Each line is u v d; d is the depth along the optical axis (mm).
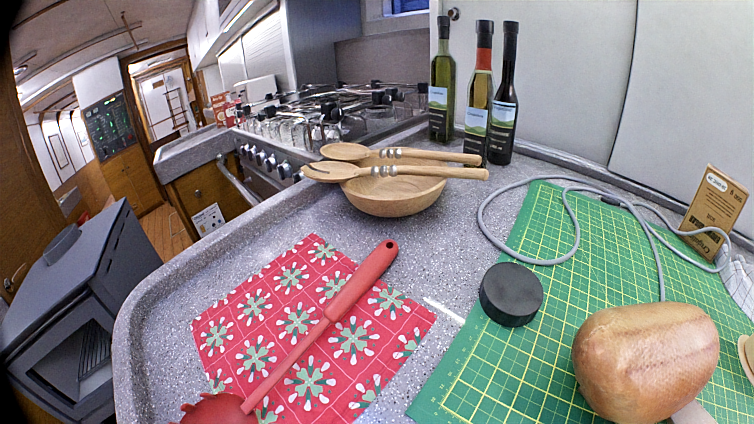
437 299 231
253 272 263
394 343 193
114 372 95
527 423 122
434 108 552
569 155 478
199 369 153
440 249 290
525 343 178
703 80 177
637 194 367
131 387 94
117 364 103
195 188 836
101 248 255
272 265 272
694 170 253
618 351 91
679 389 58
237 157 974
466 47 528
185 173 770
